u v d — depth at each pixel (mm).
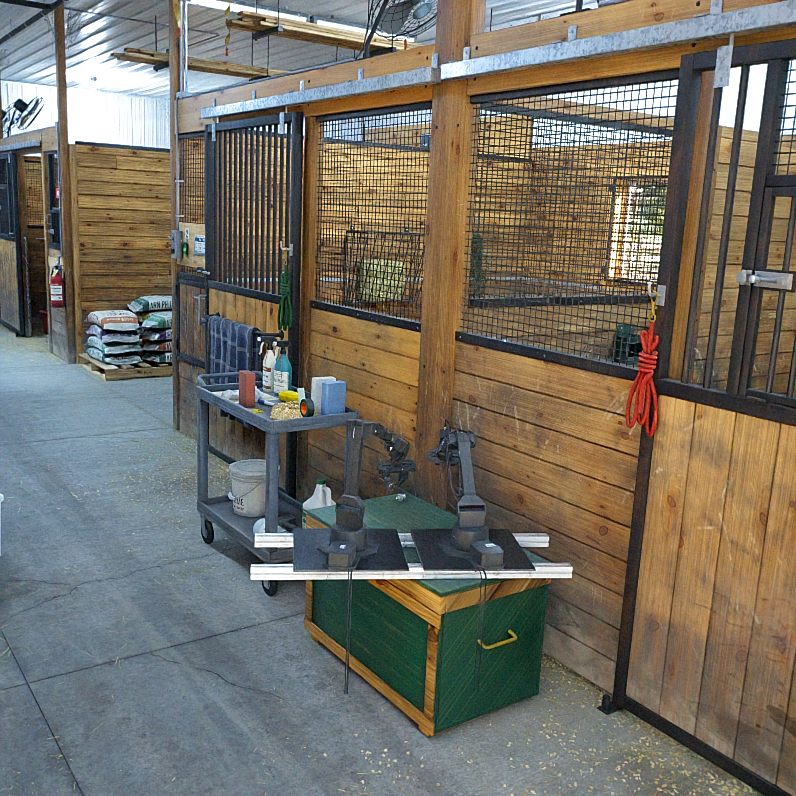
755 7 2442
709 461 2711
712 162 2629
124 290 9444
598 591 3257
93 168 9009
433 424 3991
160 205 9488
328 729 2947
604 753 2885
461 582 2858
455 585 2832
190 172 6203
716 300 2650
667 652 2909
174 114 6260
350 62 4310
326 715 3028
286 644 3511
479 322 3725
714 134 2611
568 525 3358
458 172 3693
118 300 9433
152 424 6917
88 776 2649
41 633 3508
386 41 7465
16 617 3632
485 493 3756
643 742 2956
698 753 2830
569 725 3036
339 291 7462
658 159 7219
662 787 2723
